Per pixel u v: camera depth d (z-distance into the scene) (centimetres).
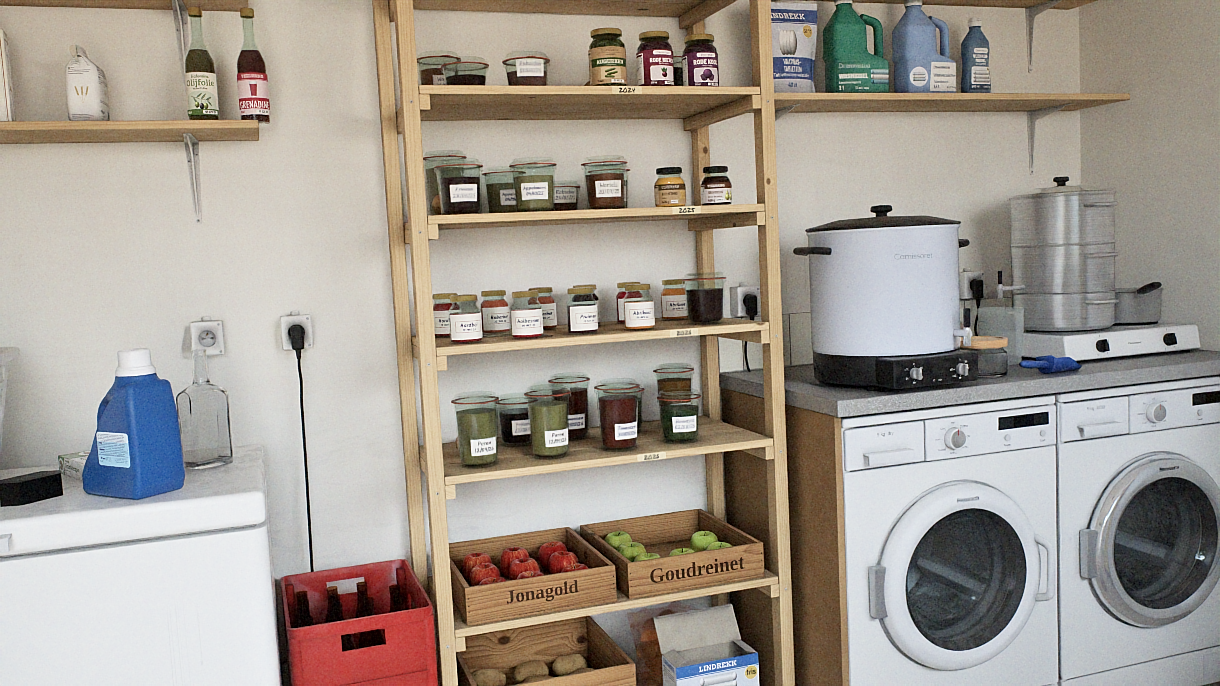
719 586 245.8
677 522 283.3
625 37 274.5
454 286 264.2
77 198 234.8
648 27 276.4
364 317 257.4
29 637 178.6
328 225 253.1
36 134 216.6
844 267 240.2
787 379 269.6
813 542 245.5
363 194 255.3
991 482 249.2
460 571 264.4
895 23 300.9
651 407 284.2
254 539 189.8
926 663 242.5
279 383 251.9
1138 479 258.9
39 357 234.5
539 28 266.8
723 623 262.5
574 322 235.1
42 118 231.4
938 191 309.7
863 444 236.3
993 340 251.8
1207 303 286.2
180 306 243.4
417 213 216.5
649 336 235.5
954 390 239.4
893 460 236.1
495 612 229.6
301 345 245.6
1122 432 261.5
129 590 183.3
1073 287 272.2
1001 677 254.2
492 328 250.0
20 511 182.8
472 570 246.3
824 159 296.4
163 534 184.5
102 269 237.5
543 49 267.5
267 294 249.5
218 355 246.9
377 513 261.8
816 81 293.8
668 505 287.9
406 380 255.5
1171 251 296.1
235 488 193.0
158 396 189.6
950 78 286.9
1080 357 271.1
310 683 213.1
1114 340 275.2
